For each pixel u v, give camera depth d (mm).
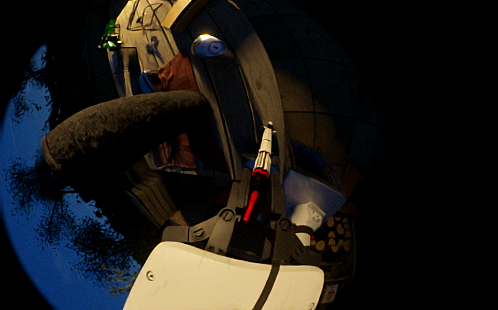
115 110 90
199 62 175
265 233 65
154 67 234
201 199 1869
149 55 212
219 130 253
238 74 154
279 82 472
